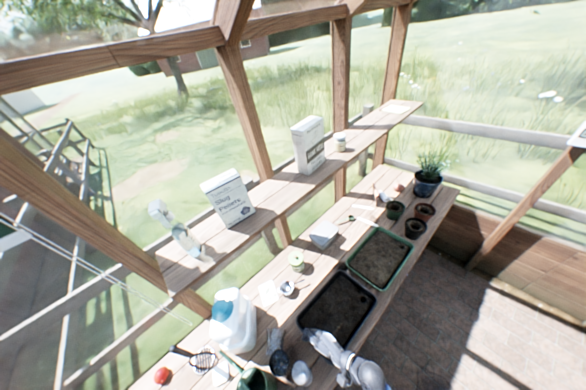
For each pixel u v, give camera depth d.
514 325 1.338
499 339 1.299
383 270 0.970
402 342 1.371
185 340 0.920
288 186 0.805
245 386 0.600
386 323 1.471
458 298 1.511
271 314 0.941
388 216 1.231
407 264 1.009
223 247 0.620
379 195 1.388
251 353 0.838
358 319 0.832
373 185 1.354
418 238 1.109
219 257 0.593
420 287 1.615
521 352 1.236
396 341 1.381
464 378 1.194
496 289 1.513
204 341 0.903
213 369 0.808
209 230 0.689
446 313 1.454
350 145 0.973
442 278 1.640
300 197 0.741
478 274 1.619
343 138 0.892
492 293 1.498
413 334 1.394
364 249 1.071
